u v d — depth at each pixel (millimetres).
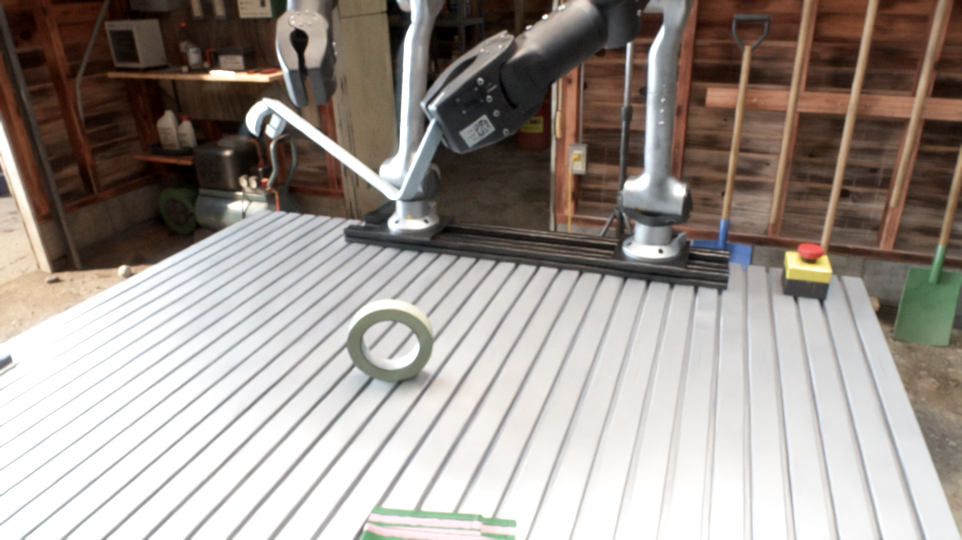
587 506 672
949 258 2282
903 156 2156
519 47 666
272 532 634
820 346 922
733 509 647
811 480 680
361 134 3399
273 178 2903
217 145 3015
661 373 871
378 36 3426
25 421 801
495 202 3833
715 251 1173
